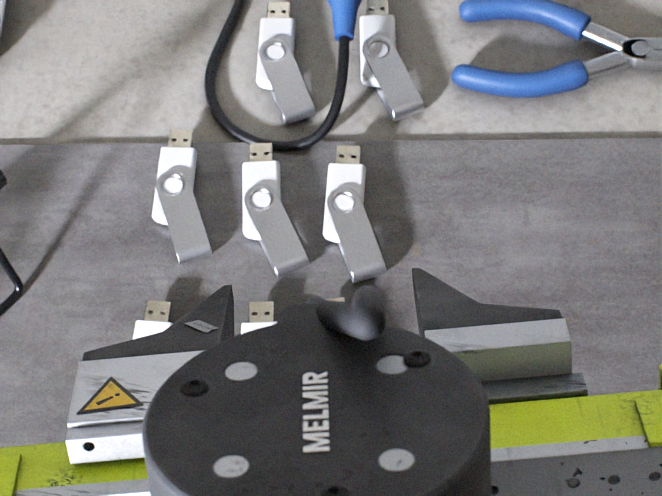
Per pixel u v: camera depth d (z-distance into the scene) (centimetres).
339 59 81.9
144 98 84.6
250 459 27.4
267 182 79.8
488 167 80.7
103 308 78.0
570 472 39.3
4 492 39.5
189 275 78.6
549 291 76.9
